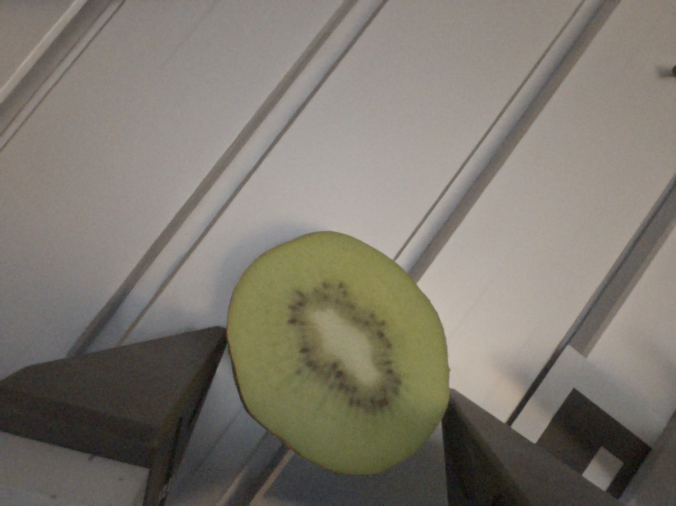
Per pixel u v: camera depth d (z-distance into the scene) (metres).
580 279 0.156
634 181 0.159
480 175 0.163
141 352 0.096
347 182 0.148
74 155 0.139
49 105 0.138
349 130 0.148
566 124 0.156
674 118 0.161
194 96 0.143
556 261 0.155
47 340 0.137
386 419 0.110
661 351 0.159
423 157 0.151
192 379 0.090
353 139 0.148
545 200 0.155
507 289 0.153
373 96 0.149
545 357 0.154
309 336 0.111
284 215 0.146
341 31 0.160
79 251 0.139
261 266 0.113
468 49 0.153
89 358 0.086
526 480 0.087
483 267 0.152
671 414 0.159
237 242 0.144
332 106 0.148
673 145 0.160
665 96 0.160
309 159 0.147
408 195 0.150
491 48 0.154
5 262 0.136
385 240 0.149
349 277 0.119
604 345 0.157
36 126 0.138
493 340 0.152
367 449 0.106
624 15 0.159
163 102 0.142
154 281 0.153
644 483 0.153
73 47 0.151
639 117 0.159
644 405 0.158
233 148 0.145
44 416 0.066
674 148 0.160
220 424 0.143
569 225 0.156
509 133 0.167
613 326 0.157
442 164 0.151
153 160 0.141
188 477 0.141
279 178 0.146
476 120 0.153
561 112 0.156
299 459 0.145
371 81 0.149
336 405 0.107
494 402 0.152
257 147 0.157
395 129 0.150
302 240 0.118
